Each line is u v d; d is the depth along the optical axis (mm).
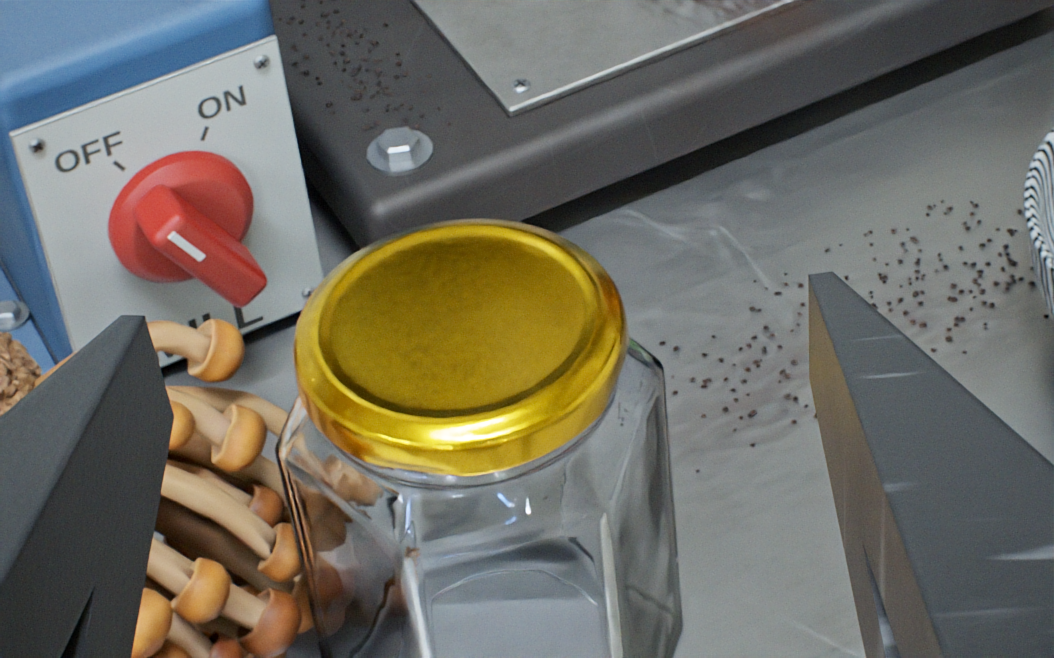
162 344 548
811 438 611
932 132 690
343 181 648
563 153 652
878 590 145
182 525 553
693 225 671
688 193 681
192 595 514
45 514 140
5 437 146
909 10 680
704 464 608
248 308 643
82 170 593
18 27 588
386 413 477
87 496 147
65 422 147
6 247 655
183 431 527
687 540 591
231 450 539
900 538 130
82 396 150
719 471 606
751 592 578
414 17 692
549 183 655
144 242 603
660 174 688
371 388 483
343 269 508
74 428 147
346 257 674
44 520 140
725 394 625
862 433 140
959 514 131
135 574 158
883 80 709
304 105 669
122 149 595
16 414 148
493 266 505
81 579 147
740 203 676
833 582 578
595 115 655
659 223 673
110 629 153
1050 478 133
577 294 497
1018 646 121
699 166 689
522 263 505
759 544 588
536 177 652
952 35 693
